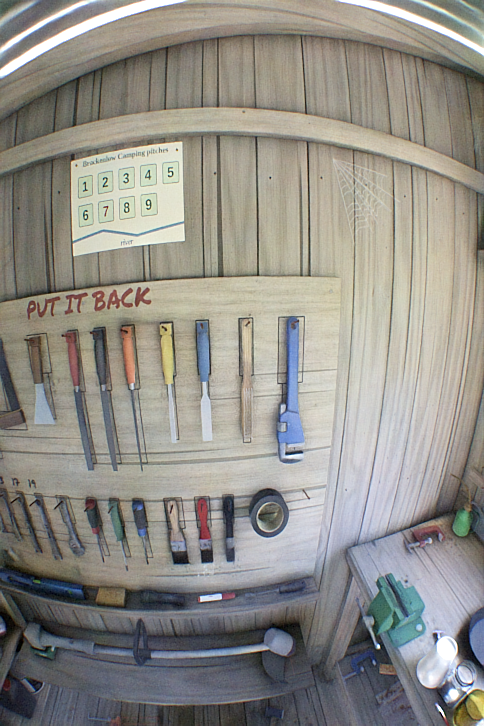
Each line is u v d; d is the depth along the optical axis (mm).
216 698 752
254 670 854
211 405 731
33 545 782
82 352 658
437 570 751
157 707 986
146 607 821
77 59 446
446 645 444
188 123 557
